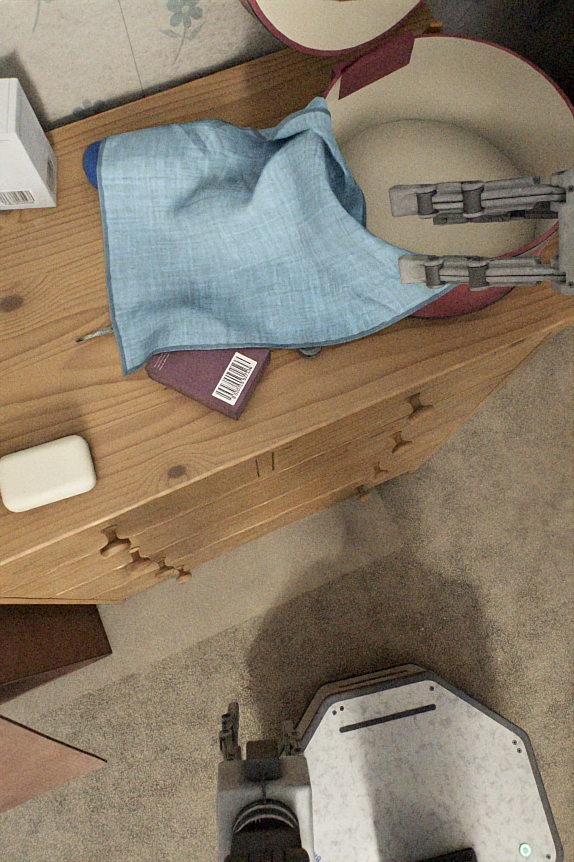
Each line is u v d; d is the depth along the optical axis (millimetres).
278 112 716
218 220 623
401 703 1158
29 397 621
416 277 495
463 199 434
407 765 1131
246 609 1453
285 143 650
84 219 676
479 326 647
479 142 698
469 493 1531
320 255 610
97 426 614
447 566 1484
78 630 1252
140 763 1364
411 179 684
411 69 637
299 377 630
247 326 622
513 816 1110
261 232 630
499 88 636
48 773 1050
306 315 631
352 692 1163
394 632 1442
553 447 1564
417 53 619
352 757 1133
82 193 685
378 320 602
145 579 1241
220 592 1463
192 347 605
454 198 438
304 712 1310
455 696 1163
